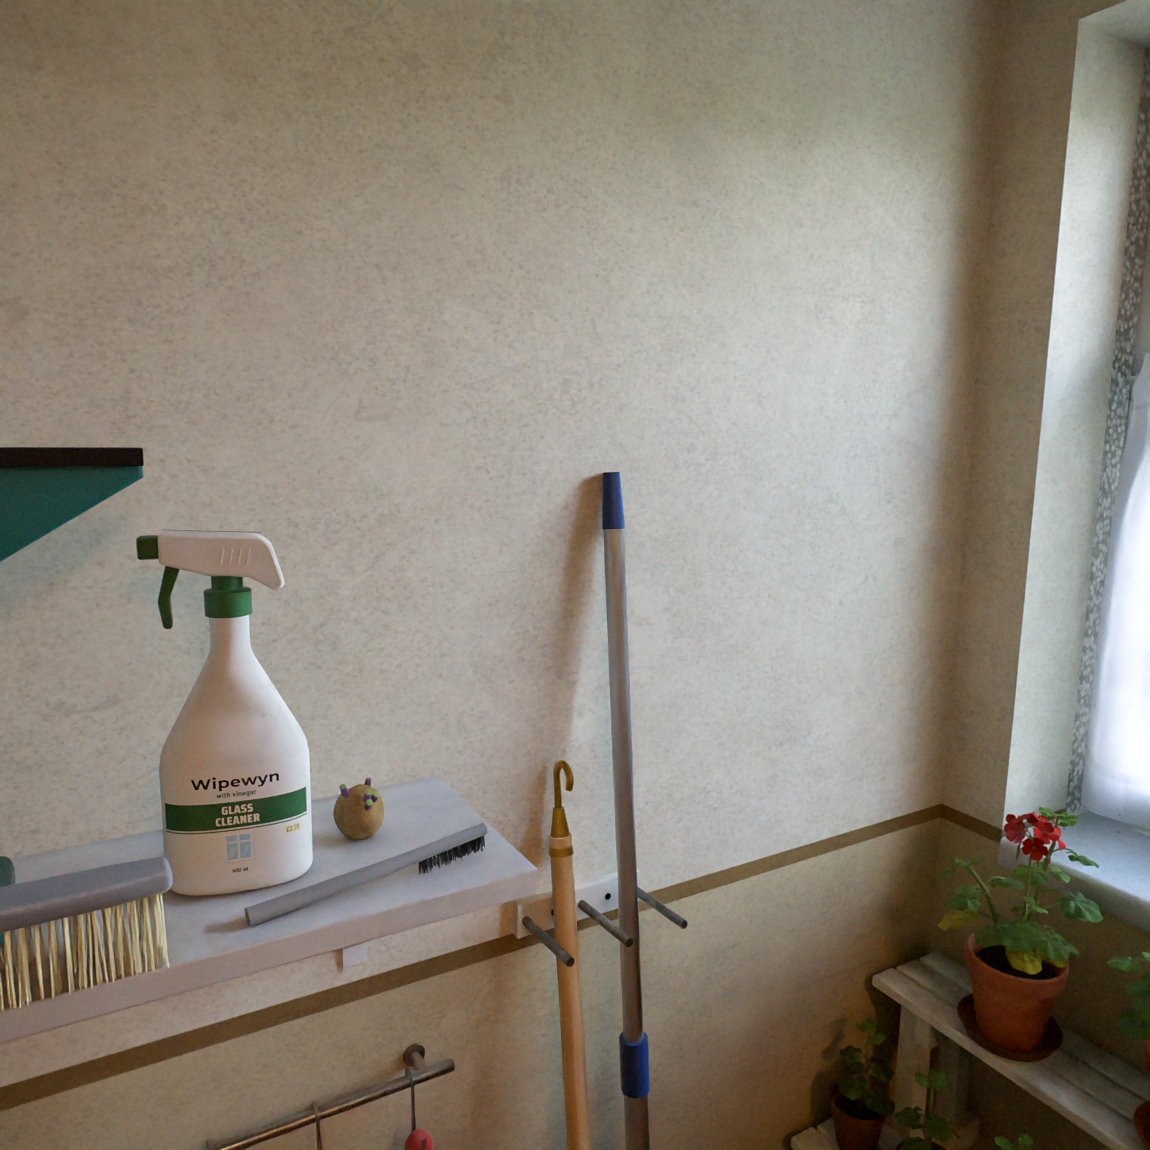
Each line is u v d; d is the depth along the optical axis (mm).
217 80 700
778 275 1016
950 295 1167
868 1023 1186
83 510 571
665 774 1037
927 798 1297
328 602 806
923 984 1240
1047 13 1099
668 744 1033
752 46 953
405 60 771
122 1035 768
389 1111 914
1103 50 1099
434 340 821
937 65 1096
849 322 1082
